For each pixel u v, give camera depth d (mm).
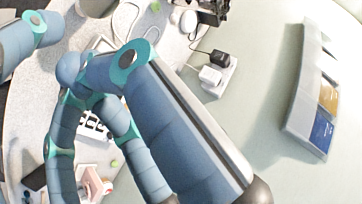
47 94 170
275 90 338
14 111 111
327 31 262
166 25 342
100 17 125
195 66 489
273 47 380
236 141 345
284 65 344
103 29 217
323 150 186
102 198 441
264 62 381
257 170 289
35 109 154
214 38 498
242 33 453
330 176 145
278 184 242
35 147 164
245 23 462
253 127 337
